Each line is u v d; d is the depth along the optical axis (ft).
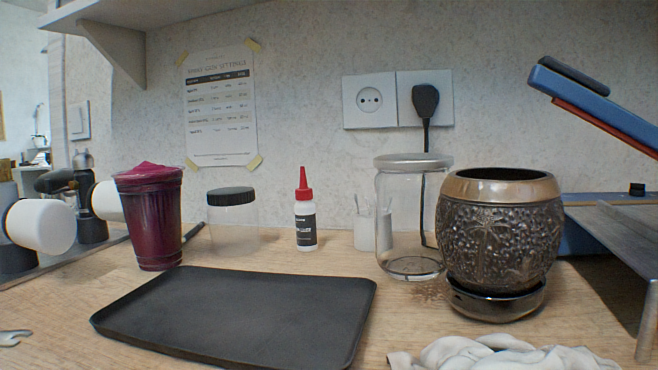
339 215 2.010
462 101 1.750
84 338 0.880
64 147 2.496
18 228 1.123
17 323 0.917
